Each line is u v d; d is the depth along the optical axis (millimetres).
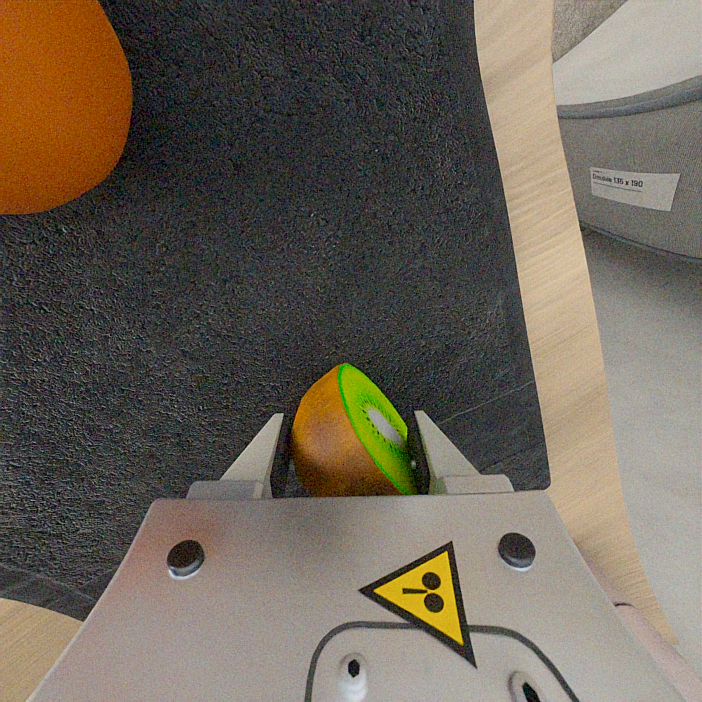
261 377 144
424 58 108
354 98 109
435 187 126
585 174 605
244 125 106
